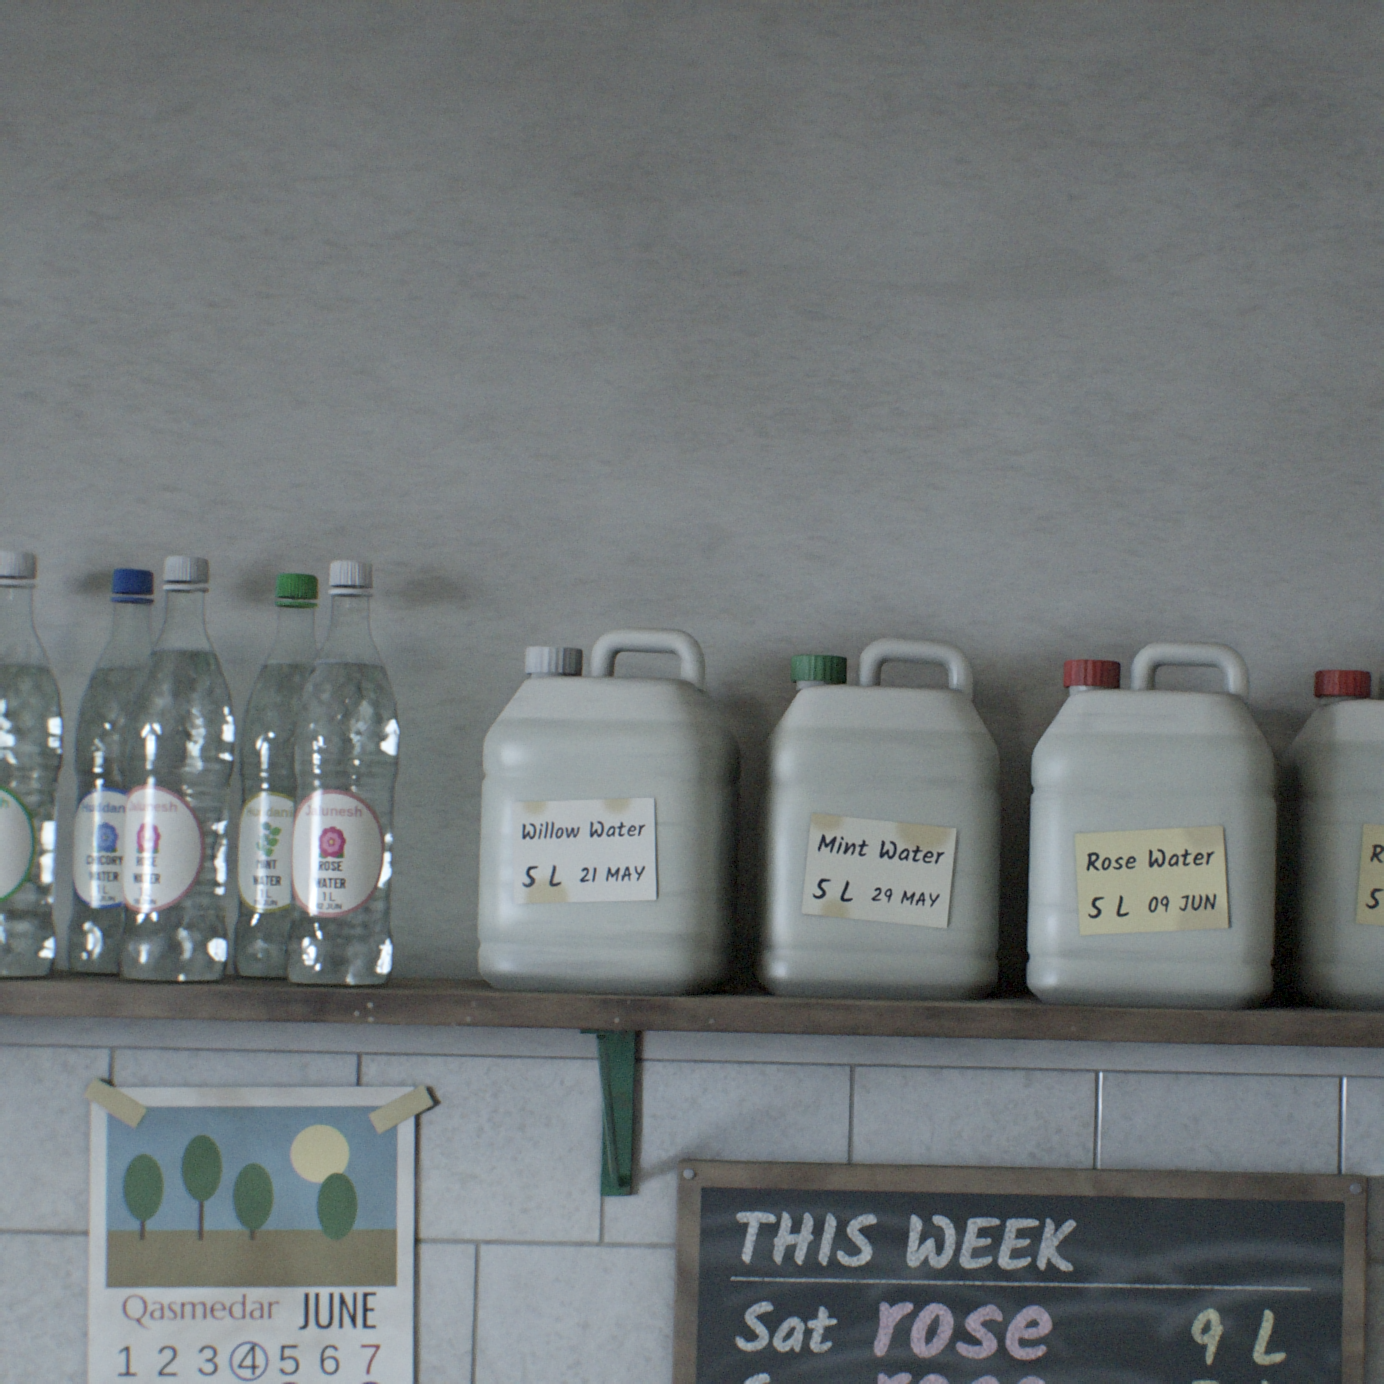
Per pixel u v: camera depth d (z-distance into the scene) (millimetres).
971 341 2226
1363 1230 2188
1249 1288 2184
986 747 2055
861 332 2224
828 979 2029
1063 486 2223
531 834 2014
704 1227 2176
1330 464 2228
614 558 2212
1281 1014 1970
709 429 2218
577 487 2214
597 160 2225
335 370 2213
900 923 2033
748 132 2228
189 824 1988
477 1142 2191
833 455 2219
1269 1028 1969
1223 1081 2207
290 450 2210
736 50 2231
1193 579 2222
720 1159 2195
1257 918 2000
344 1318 2179
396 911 2197
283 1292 2178
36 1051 2186
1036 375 2226
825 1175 2180
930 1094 2201
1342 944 2046
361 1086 2192
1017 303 2228
